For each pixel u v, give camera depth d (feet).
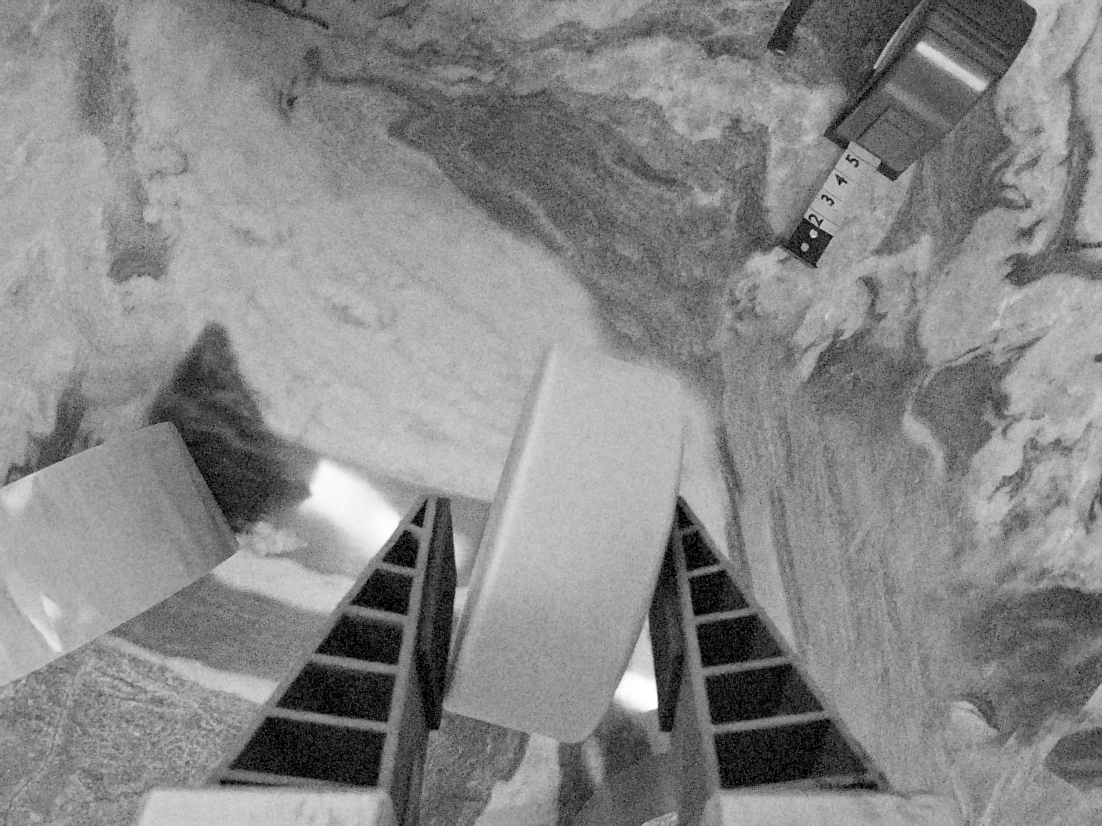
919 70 1.084
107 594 0.984
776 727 0.372
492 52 1.247
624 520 0.422
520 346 1.295
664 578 0.446
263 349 1.292
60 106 1.250
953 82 1.080
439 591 0.447
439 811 1.378
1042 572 1.342
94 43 1.240
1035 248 1.285
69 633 0.965
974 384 1.307
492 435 1.310
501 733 1.364
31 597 0.955
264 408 1.302
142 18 1.237
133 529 1.018
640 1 1.241
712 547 0.457
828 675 1.357
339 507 1.320
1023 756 1.376
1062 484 1.326
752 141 1.264
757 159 1.267
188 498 1.102
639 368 0.511
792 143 1.265
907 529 1.332
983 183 1.274
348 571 1.332
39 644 0.958
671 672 0.420
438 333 1.292
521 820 1.380
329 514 1.321
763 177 1.270
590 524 0.419
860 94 1.179
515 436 0.580
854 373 1.304
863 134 1.181
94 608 0.976
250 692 1.353
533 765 1.370
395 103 1.254
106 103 1.250
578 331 1.293
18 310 1.283
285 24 1.240
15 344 1.288
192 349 1.291
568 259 1.281
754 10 1.243
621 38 1.246
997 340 1.300
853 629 1.349
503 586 0.415
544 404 0.441
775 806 0.327
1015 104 1.261
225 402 1.301
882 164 1.252
